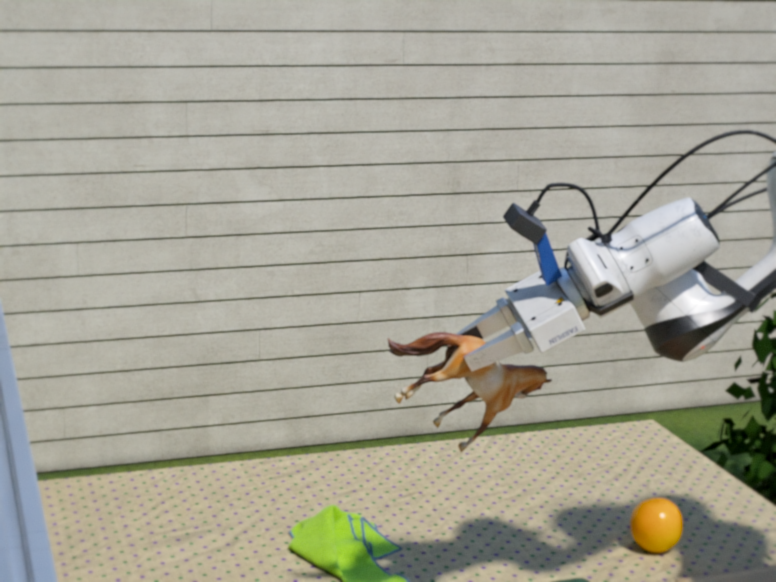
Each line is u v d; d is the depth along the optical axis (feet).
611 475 7.839
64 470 14.613
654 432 8.521
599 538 7.033
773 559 6.859
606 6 15.250
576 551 6.880
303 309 15.024
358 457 7.986
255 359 14.995
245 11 13.941
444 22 14.675
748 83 16.117
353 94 14.555
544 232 5.306
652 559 6.819
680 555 6.872
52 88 13.516
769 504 7.511
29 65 13.386
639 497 7.550
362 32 14.405
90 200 13.935
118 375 14.529
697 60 15.811
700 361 16.954
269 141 14.389
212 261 14.534
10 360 2.884
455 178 15.204
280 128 14.390
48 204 13.807
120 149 13.897
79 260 14.063
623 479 7.788
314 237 14.842
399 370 15.613
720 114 16.104
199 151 14.171
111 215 14.047
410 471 7.808
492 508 7.351
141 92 13.814
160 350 14.608
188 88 13.959
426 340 5.437
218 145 14.220
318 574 6.558
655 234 5.357
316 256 14.908
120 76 13.703
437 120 14.949
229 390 14.992
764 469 12.148
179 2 13.699
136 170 14.008
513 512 7.310
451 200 15.260
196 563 6.630
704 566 6.762
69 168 13.780
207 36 13.882
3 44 13.255
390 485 7.607
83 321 14.247
